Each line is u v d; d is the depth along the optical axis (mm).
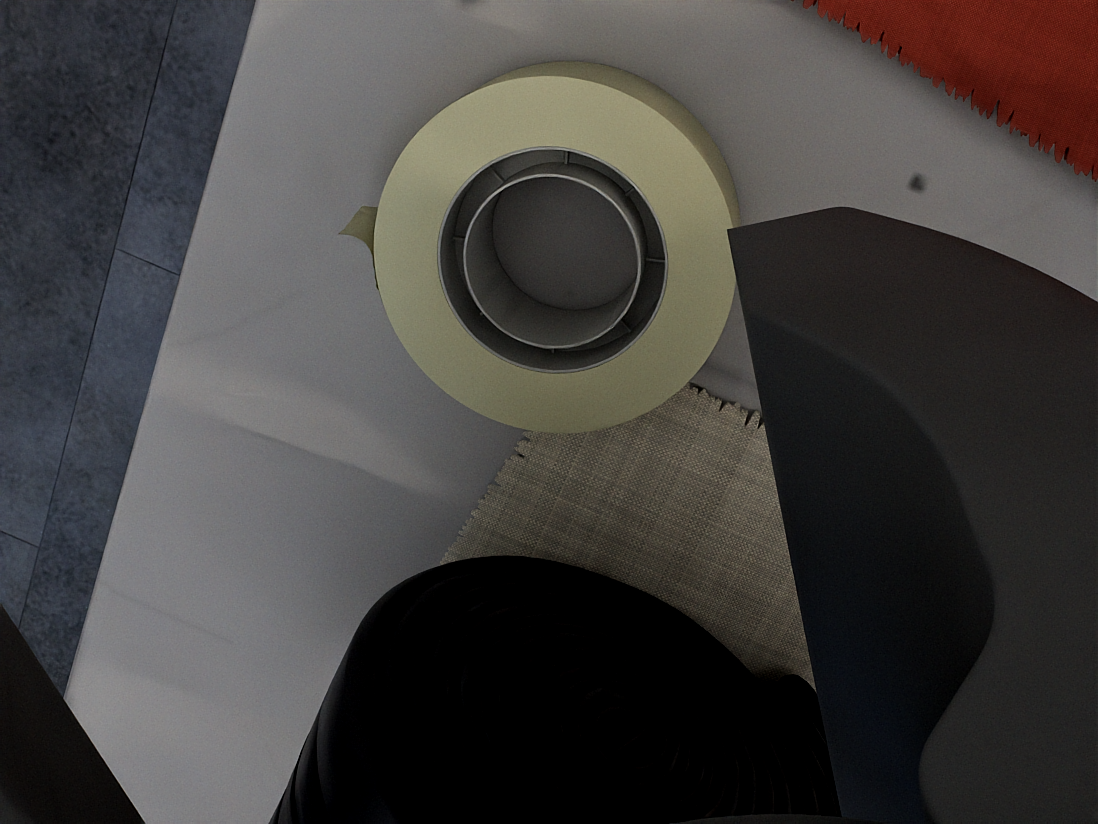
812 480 108
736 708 215
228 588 249
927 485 84
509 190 212
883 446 91
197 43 978
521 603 211
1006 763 59
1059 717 60
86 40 991
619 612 223
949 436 79
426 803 166
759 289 109
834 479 103
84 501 1143
